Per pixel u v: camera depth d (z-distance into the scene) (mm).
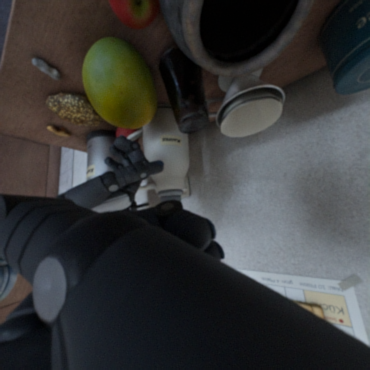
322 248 347
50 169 1433
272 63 340
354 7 231
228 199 487
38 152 1387
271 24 214
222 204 497
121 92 252
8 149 1237
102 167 478
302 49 317
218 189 511
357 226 320
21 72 301
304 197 376
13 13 220
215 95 413
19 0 209
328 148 359
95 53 226
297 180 387
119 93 253
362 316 303
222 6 227
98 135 496
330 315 329
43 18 229
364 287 306
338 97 358
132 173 236
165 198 420
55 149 1496
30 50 266
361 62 226
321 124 371
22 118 418
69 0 214
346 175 337
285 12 168
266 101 333
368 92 330
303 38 296
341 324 318
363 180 321
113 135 508
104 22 241
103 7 224
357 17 228
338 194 341
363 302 305
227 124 372
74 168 1296
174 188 401
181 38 176
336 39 253
